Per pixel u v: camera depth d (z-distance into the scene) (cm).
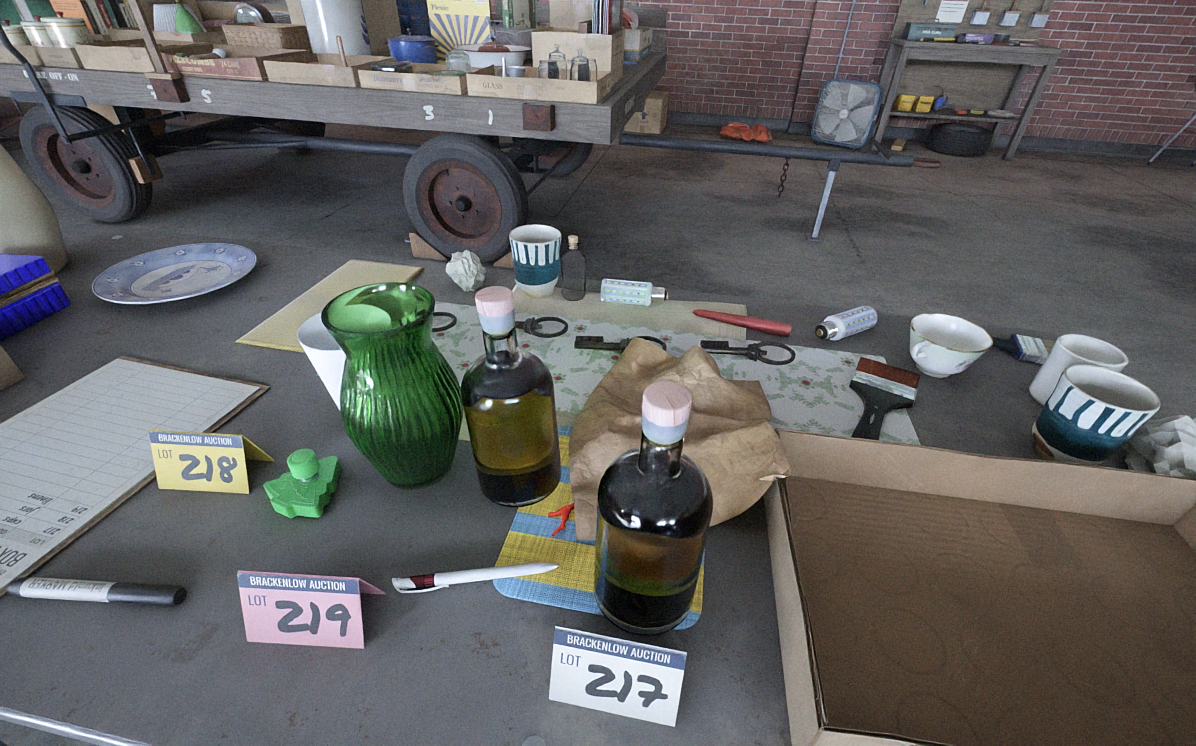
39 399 62.4
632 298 83.4
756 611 43.9
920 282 267.1
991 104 494.6
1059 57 472.4
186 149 314.3
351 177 376.4
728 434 53.1
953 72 486.0
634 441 54.8
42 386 64.3
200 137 336.4
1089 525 51.7
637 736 36.3
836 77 502.8
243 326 76.6
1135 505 51.3
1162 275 283.6
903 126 524.5
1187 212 372.5
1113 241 322.1
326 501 51.0
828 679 39.3
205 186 350.8
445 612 43.0
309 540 48.0
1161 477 49.0
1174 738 36.9
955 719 37.4
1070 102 489.4
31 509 49.2
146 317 77.7
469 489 53.4
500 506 51.8
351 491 52.7
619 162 430.9
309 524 49.4
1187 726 37.5
